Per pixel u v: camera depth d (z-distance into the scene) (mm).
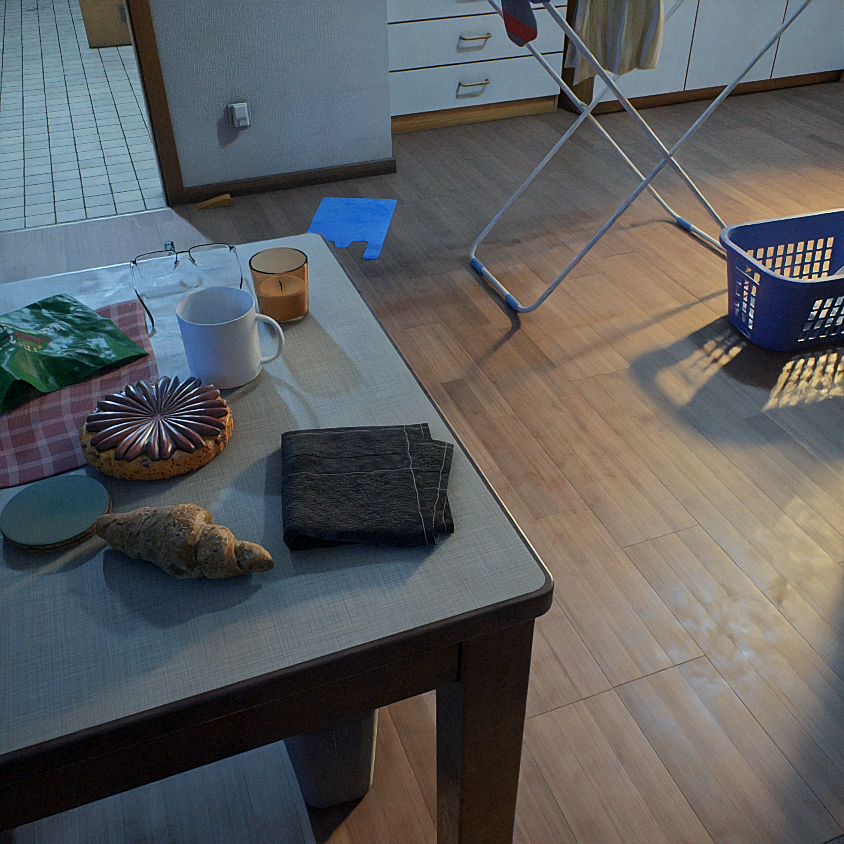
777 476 1952
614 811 1329
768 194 3240
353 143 3344
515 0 2315
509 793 915
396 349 1019
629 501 1891
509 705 814
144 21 2837
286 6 2979
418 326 2500
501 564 740
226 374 942
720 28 3925
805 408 2157
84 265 2839
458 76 3768
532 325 2496
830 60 4243
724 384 2245
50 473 843
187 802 1349
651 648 1574
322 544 754
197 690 642
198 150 3150
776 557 1752
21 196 3315
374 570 736
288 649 671
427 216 3118
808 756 1399
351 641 676
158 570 739
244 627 688
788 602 1657
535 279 2722
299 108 3193
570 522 1841
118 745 629
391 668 729
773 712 1465
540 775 1378
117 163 3585
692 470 1972
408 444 847
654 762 1394
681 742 1422
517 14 2336
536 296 2634
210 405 886
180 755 695
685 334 2446
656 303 2590
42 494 801
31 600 714
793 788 1355
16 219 3143
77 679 651
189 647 673
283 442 854
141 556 731
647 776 1374
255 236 3001
